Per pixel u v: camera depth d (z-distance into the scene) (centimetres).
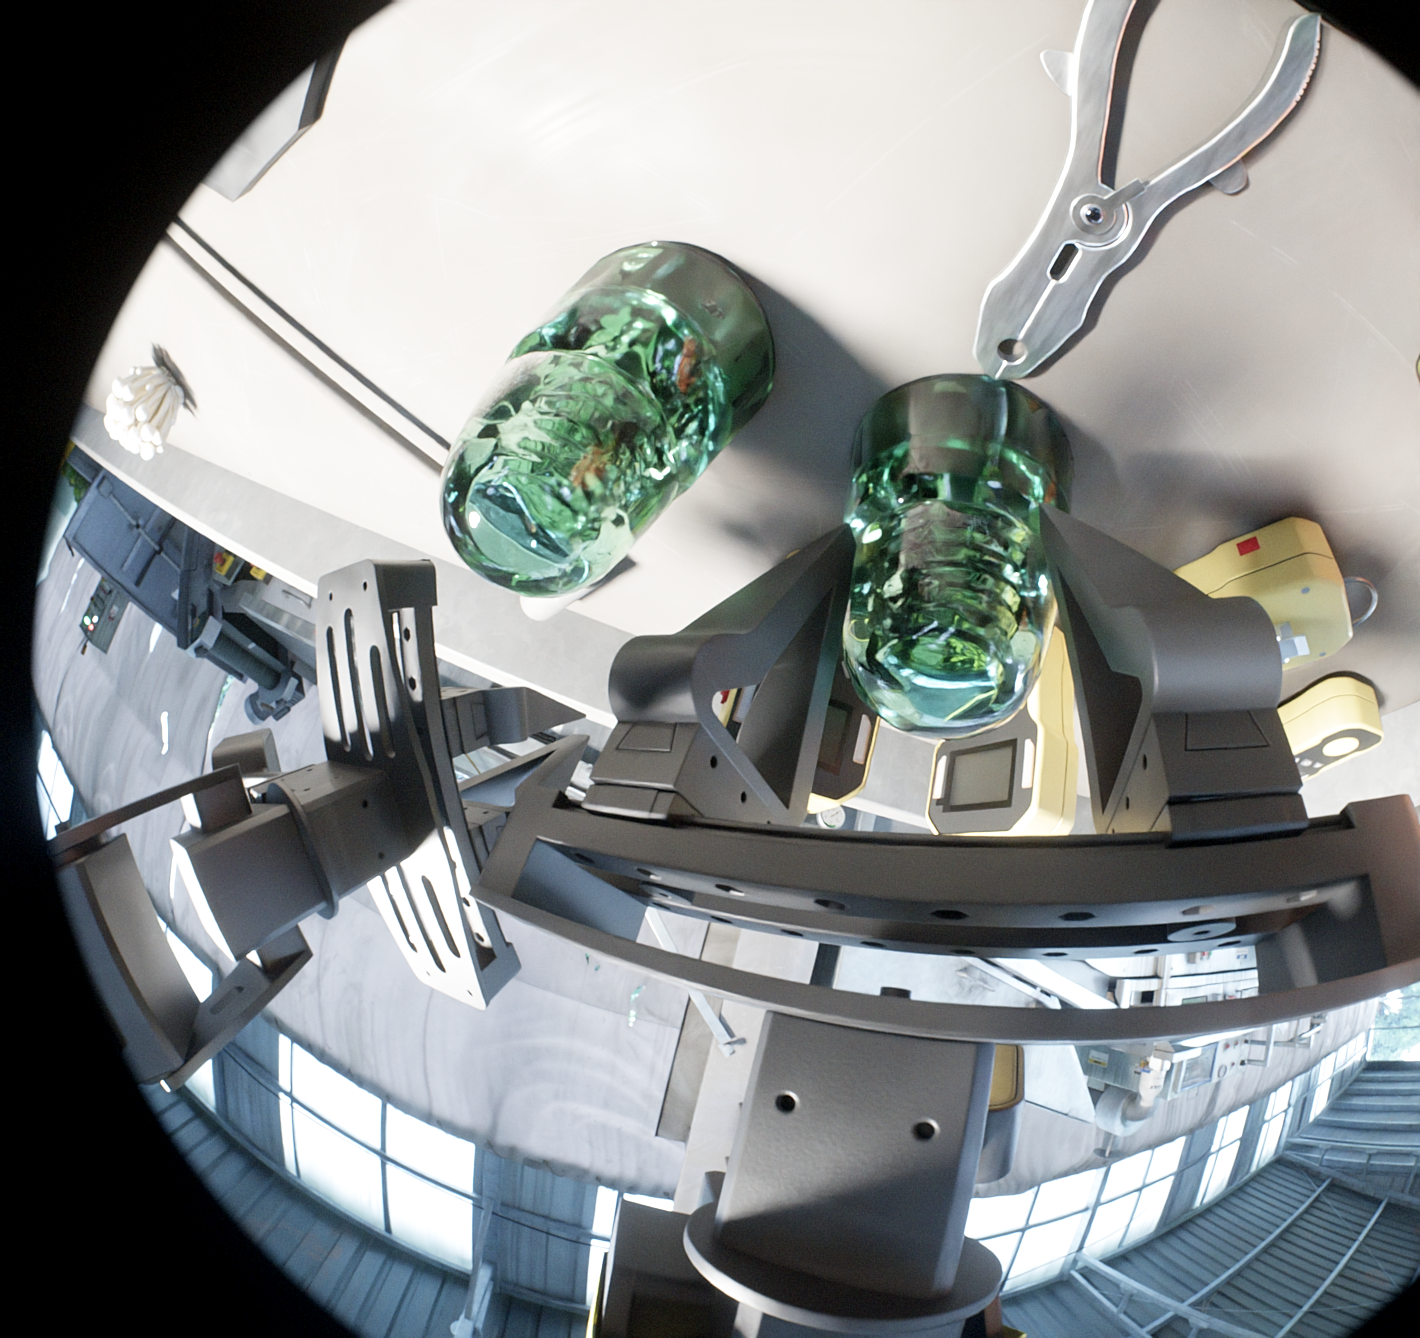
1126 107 5.0
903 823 133.1
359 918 154.5
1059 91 5.3
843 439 17.5
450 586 31.0
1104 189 7.1
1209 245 7.5
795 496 20.7
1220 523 16.0
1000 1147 8.0
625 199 9.3
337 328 11.4
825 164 8.4
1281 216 5.7
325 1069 113.4
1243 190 5.6
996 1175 7.8
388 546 29.1
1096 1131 247.1
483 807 14.3
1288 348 9.0
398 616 10.7
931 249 10.3
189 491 17.0
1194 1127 273.7
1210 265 8.0
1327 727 20.1
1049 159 7.1
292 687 114.0
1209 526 16.3
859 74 5.8
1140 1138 250.9
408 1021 144.6
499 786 17.0
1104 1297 155.6
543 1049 171.2
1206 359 10.6
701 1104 80.9
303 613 80.7
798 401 16.2
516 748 97.4
